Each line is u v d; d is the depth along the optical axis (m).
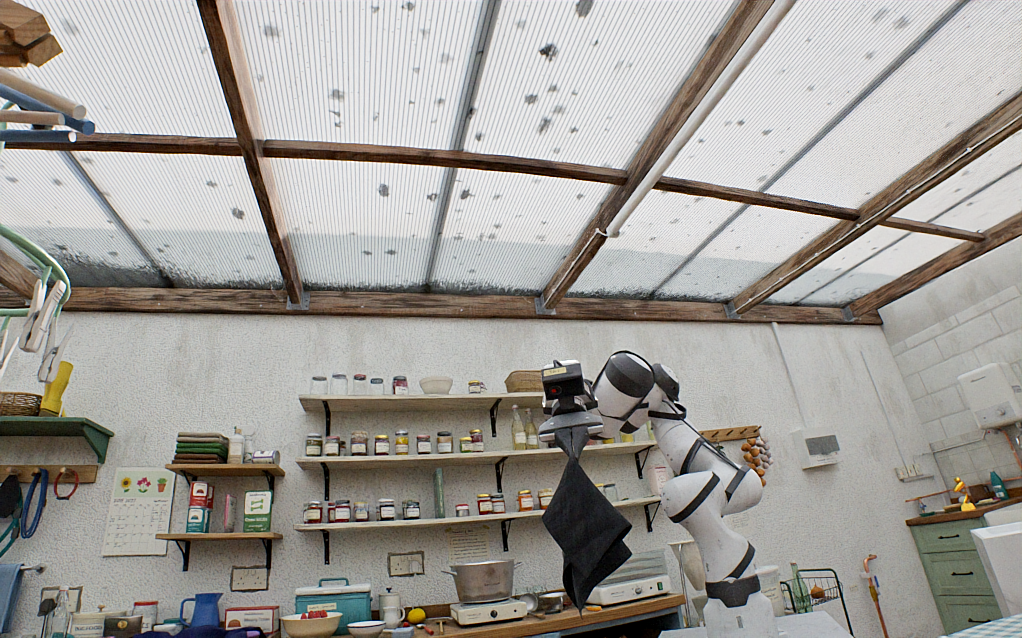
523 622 1.678
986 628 0.642
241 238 2.043
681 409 1.300
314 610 1.687
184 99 1.325
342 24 1.187
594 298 3.011
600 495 0.626
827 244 2.443
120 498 1.894
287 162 1.650
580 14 1.230
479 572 1.783
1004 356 2.786
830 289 3.228
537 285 2.780
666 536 2.465
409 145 1.655
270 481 2.115
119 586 1.754
